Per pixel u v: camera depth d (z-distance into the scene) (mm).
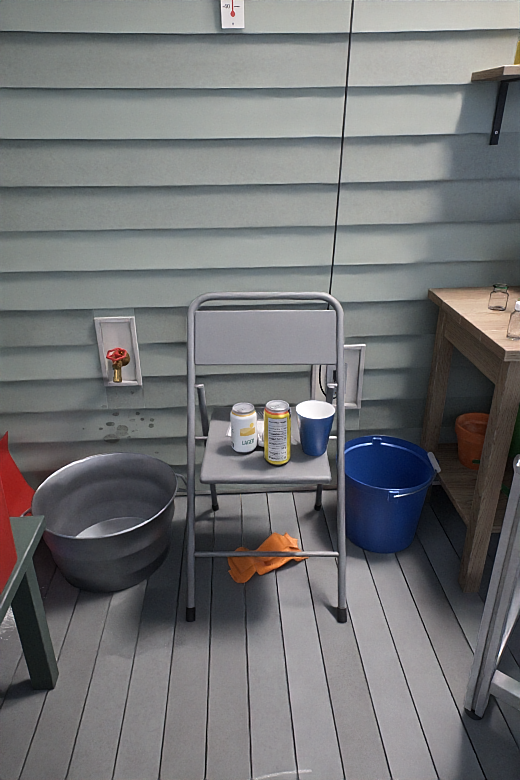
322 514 1873
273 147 1486
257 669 1349
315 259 1618
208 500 1949
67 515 1745
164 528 1584
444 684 1312
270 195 1538
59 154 1465
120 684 1320
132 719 1244
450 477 1691
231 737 1205
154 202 1528
